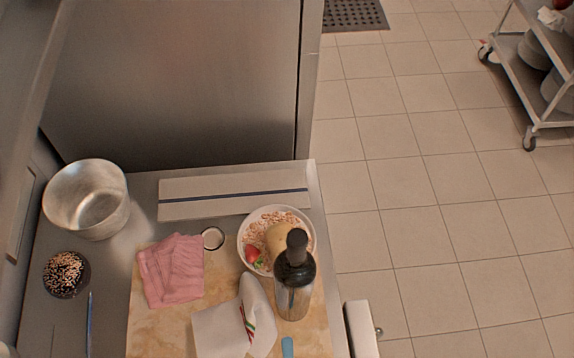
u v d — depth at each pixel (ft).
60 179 2.962
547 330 5.738
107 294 2.849
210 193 3.246
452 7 9.672
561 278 6.156
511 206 6.825
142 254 2.974
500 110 7.953
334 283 2.909
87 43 2.594
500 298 6.001
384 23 9.246
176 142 3.513
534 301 5.971
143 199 3.251
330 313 2.799
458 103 8.030
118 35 2.574
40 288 2.858
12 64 1.485
